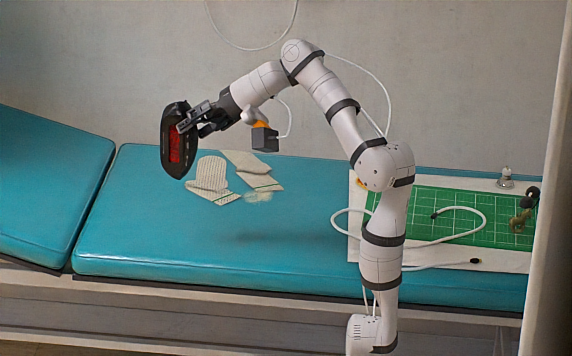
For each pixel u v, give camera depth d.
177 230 3.519
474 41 3.842
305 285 3.380
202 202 3.660
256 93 3.183
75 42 3.938
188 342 4.291
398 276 3.145
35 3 3.901
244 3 3.851
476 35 3.834
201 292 3.463
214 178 3.779
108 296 4.267
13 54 3.968
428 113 3.939
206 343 4.291
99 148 3.898
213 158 3.891
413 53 3.870
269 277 3.381
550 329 2.581
